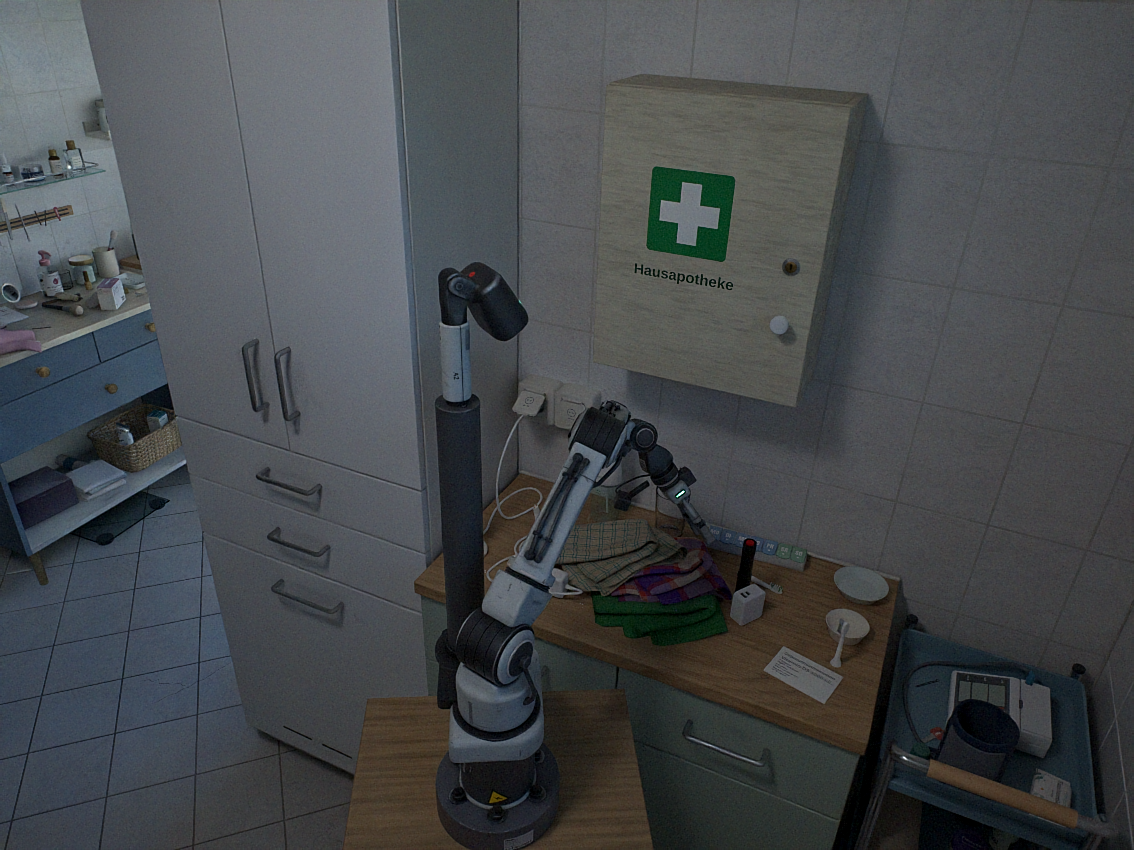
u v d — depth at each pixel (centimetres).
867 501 152.6
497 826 108.1
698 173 124.4
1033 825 122.4
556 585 147.0
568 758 123.0
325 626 180.3
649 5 131.3
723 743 137.0
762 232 124.2
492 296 89.2
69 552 288.8
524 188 154.6
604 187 131.8
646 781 149.5
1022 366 131.0
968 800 125.5
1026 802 113.4
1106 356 125.3
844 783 129.5
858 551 157.9
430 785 118.4
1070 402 130.3
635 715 143.1
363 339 138.8
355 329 138.6
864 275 135.3
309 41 118.3
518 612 99.5
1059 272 123.1
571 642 140.5
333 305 138.4
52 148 268.7
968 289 129.5
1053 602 145.8
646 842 111.7
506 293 90.3
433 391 144.4
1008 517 142.6
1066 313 125.1
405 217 125.5
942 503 146.6
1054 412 132.0
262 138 129.5
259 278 143.0
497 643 98.3
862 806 162.4
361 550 163.5
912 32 117.9
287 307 143.2
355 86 118.3
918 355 137.1
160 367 289.3
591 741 125.8
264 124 128.1
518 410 165.4
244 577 185.5
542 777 114.7
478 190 142.3
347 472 155.2
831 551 160.4
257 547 178.3
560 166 149.7
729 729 135.0
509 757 104.2
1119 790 124.6
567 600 148.2
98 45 135.6
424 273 133.3
